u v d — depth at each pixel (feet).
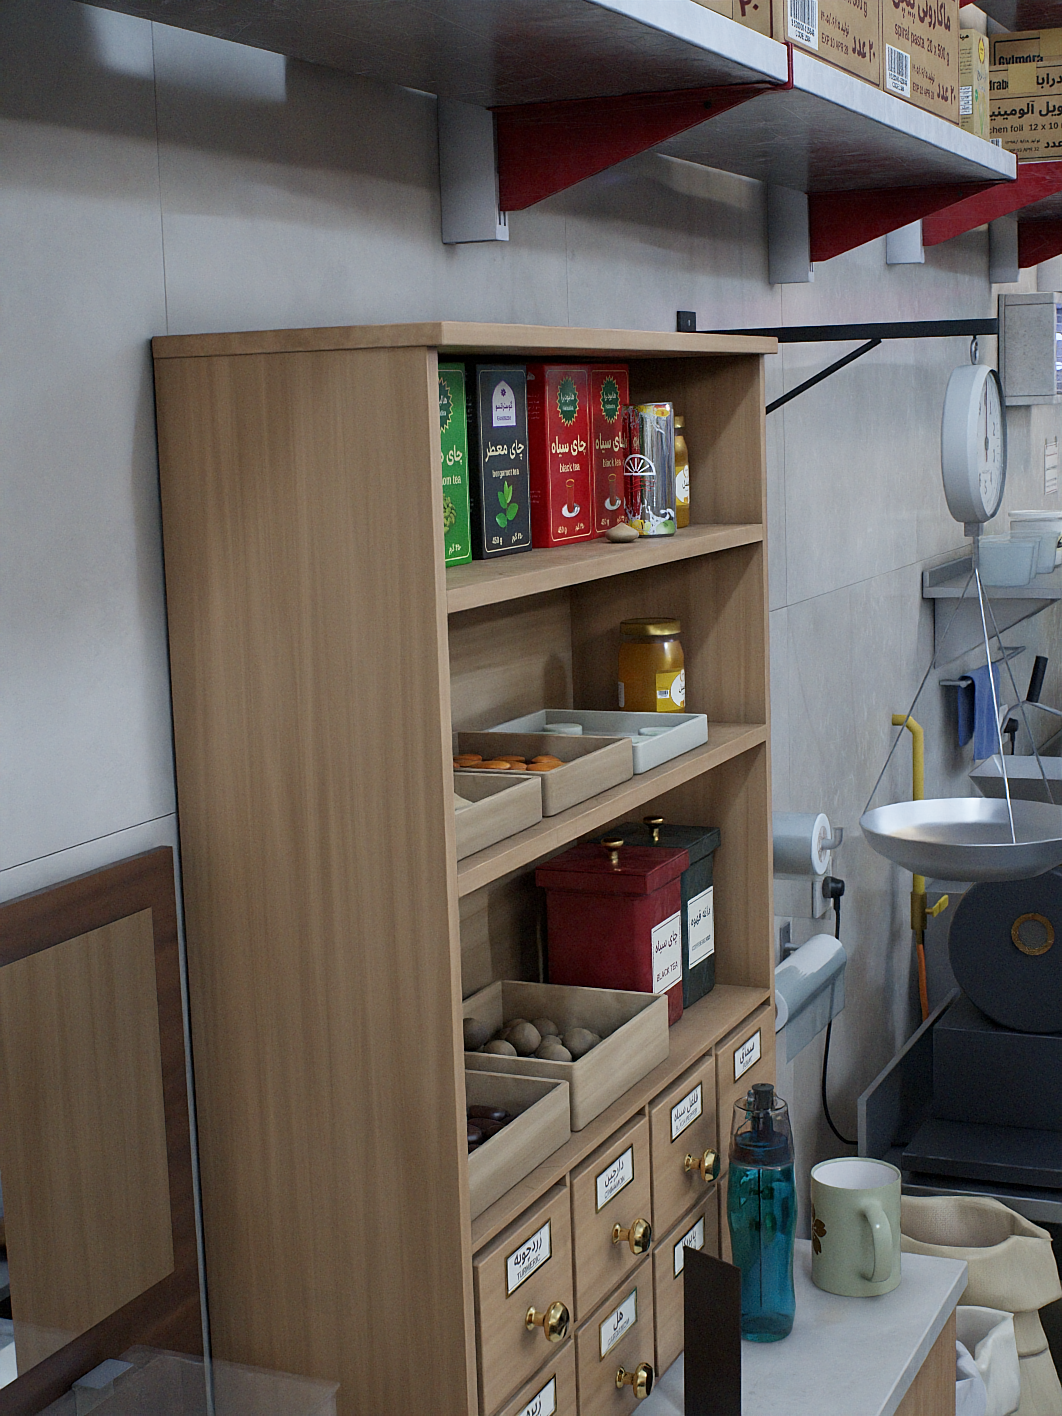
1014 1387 9.087
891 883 12.562
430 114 6.807
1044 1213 10.417
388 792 5.300
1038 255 14.474
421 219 6.772
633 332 6.179
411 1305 5.494
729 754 7.242
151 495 5.437
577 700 7.901
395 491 5.170
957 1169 10.623
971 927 11.022
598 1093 6.408
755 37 6.094
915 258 11.992
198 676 5.483
